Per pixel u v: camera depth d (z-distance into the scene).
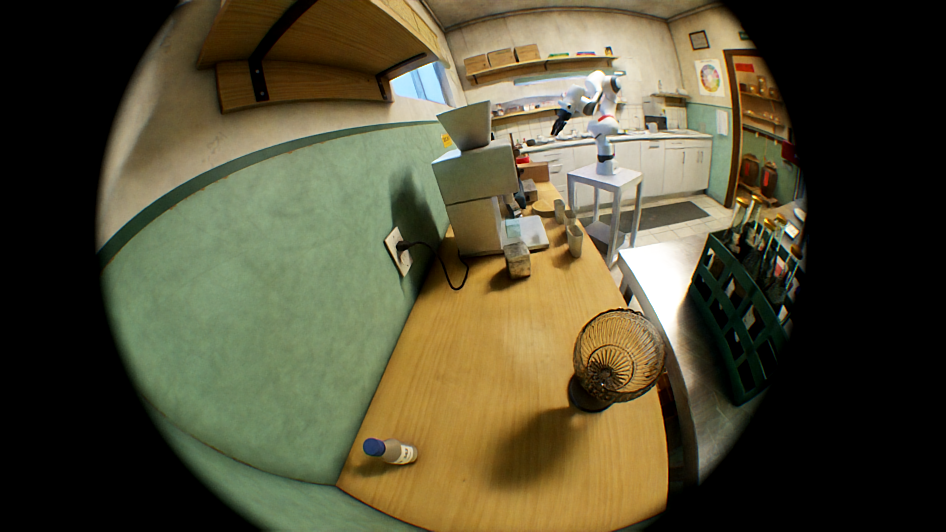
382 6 0.186
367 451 0.150
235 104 0.138
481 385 0.304
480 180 0.523
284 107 0.232
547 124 2.212
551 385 0.261
